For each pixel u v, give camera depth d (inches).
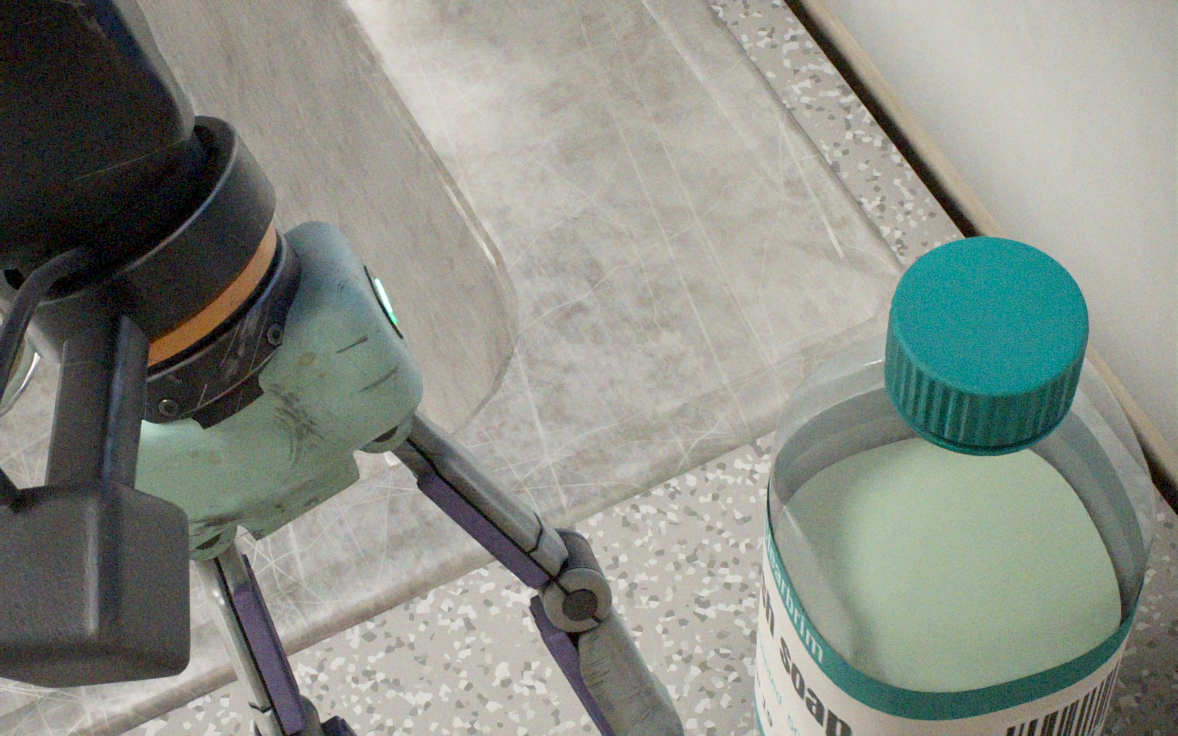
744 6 33.32
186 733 28.42
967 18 29.95
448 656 28.74
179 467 17.71
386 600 29.04
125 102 16.32
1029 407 21.37
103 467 15.53
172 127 16.43
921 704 23.46
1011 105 29.83
